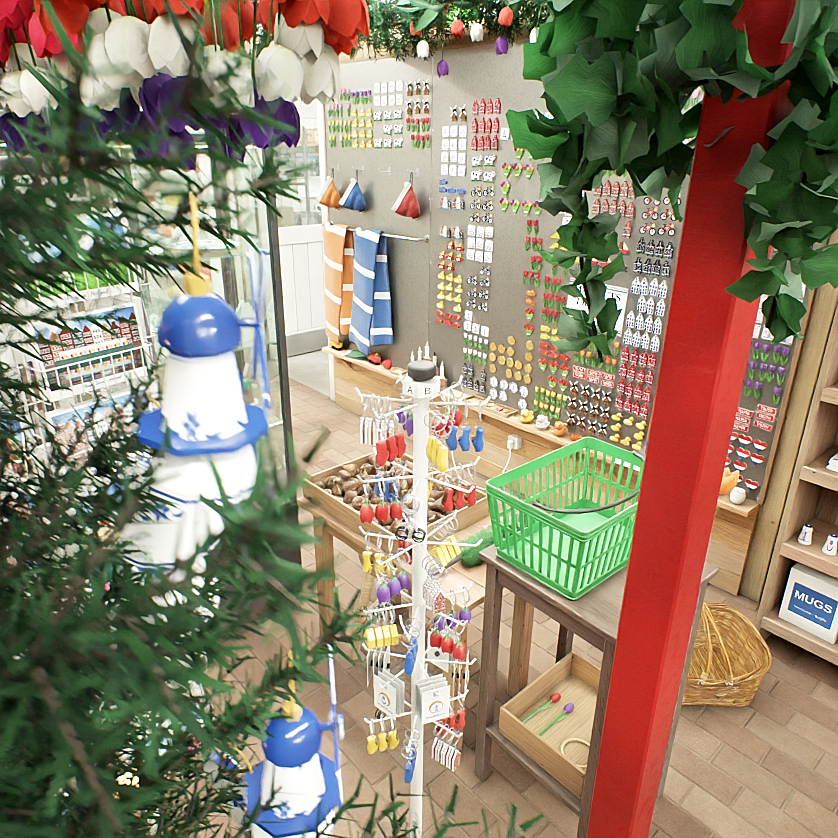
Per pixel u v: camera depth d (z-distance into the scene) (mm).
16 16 1016
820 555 2248
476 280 3468
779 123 827
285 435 2419
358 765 2023
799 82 704
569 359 3134
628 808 1377
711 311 984
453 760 1192
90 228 104
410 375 968
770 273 808
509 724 1834
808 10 660
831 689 2327
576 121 899
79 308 4002
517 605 2133
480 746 1935
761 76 687
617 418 3009
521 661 2193
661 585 1174
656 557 1167
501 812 1886
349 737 2118
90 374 906
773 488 2587
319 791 254
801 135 806
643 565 1193
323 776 264
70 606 123
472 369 3645
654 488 1135
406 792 1941
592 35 802
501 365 3486
